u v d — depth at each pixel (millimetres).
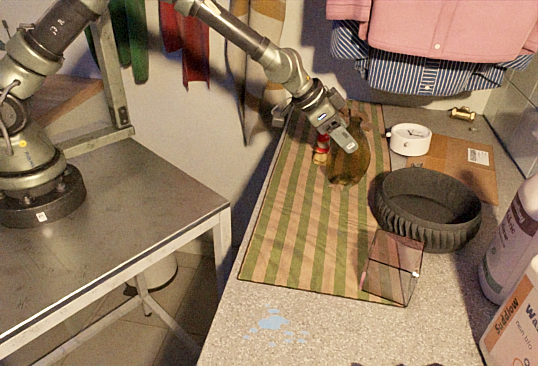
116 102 818
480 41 753
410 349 531
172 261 1690
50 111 1179
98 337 1484
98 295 628
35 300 572
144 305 1517
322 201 804
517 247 541
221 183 1605
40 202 693
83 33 1331
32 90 623
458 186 773
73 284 599
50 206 697
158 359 1423
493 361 493
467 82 946
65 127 1256
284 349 521
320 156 913
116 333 1502
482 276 628
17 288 588
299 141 1019
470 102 1233
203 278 1755
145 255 672
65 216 729
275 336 537
